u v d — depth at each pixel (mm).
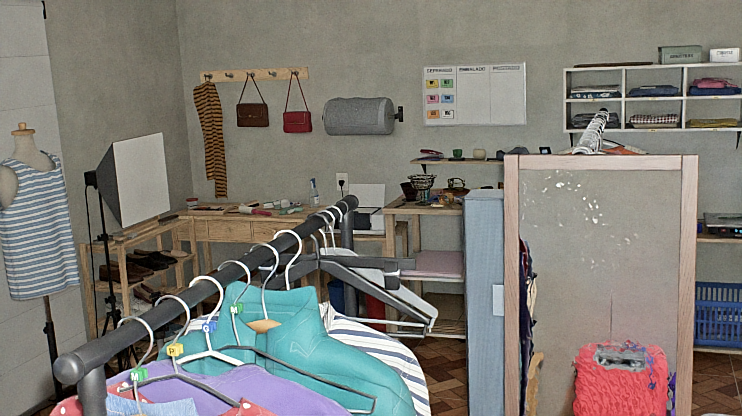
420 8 4931
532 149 4890
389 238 4668
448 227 5169
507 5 4760
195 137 5634
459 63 4925
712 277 4707
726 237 4234
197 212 5290
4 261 3544
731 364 4387
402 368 1316
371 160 5244
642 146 4680
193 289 1066
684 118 4281
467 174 5055
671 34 4505
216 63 5460
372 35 5065
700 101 4529
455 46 4911
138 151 3983
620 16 4571
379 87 5122
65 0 4438
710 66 4475
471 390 2074
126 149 3891
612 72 4648
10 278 3533
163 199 4198
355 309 1650
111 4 4817
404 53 5023
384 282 1535
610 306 1579
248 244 5676
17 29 3942
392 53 5048
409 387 1318
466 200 1978
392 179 5224
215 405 1125
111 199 3929
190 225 5178
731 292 4690
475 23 4843
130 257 4912
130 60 5005
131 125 5029
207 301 5386
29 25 4017
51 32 4339
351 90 5187
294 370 1246
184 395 1117
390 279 1489
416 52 4997
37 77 4073
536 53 4764
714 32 4432
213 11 5386
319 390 1258
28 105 4018
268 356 1192
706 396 4026
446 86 4963
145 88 5161
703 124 4314
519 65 4798
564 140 4817
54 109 4193
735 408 3886
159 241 5282
